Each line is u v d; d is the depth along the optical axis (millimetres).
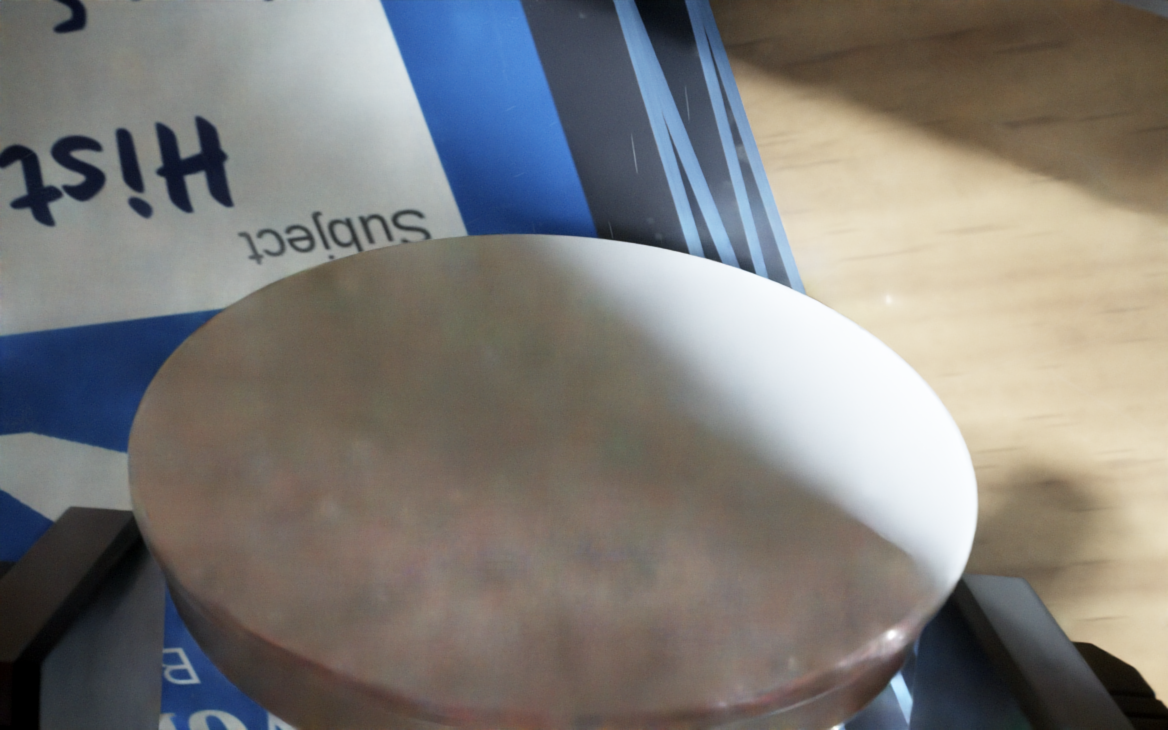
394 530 139
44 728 120
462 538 139
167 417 149
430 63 255
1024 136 276
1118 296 289
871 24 270
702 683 127
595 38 248
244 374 154
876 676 138
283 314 162
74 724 128
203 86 265
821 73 276
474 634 130
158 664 155
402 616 131
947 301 295
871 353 163
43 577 133
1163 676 333
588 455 148
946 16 267
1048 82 270
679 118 268
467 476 145
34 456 316
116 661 139
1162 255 283
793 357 162
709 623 132
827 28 272
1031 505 316
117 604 138
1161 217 279
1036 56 268
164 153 273
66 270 290
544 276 170
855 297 298
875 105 277
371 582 134
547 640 130
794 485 147
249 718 345
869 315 300
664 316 166
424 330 162
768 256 288
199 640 139
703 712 125
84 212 283
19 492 322
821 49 274
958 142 278
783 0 270
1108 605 326
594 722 124
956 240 288
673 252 176
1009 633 137
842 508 145
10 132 276
